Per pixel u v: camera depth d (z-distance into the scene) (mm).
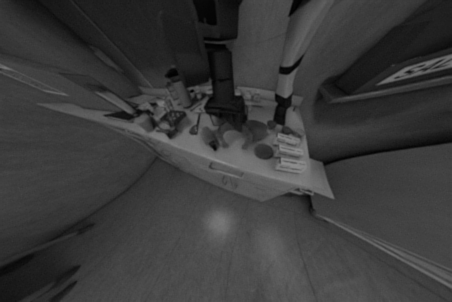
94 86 480
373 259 769
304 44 236
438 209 477
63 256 947
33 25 792
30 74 624
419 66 299
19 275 948
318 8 201
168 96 885
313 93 481
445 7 340
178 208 1014
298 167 260
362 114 511
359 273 734
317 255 744
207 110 241
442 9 341
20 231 931
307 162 320
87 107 735
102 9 637
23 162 826
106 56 868
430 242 483
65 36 835
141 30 597
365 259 764
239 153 373
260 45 417
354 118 528
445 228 470
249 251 750
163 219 947
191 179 1246
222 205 1030
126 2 555
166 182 1228
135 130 553
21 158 819
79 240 982
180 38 117
